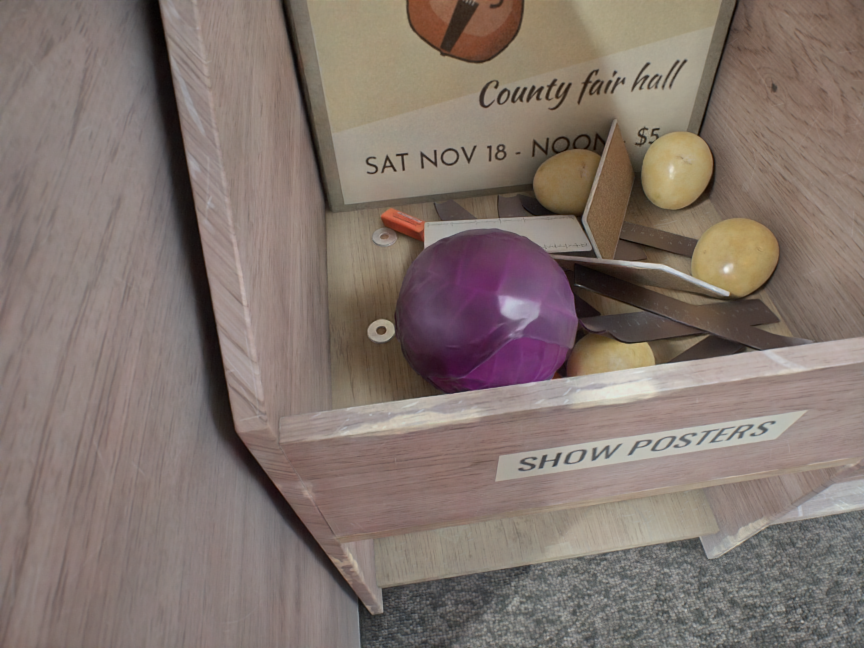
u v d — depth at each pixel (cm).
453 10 51.4
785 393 33.2
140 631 19.3
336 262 60.0
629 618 72.0
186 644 22.6
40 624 14.5
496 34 53.4
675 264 59.1
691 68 58.3
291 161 44.9
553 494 42.4
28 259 15.9
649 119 61.7
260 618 32.5
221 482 29.1
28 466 14.8
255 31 36.8
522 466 36.5
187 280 28.0
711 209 63.7
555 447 34.7
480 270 40.6
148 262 23.8
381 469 33.5
